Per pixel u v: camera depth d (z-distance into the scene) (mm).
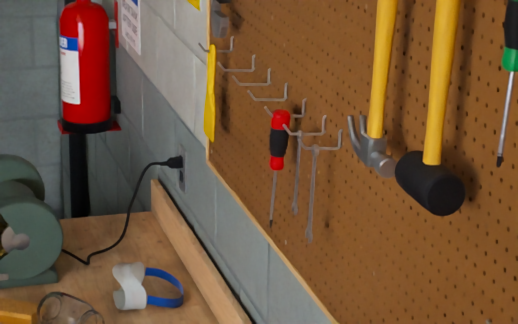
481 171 1597
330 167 2130
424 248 1783
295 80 2272
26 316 2879
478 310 1636
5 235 2948
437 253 1743
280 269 2536
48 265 2982
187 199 3265
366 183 1977
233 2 2620
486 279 1607
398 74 1825
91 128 4003
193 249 3104
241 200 2672
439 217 1727
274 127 2214
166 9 3329
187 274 3165
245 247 2771
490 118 1563
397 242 1876
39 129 5369
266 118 2459
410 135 1800
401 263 1867
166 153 3462
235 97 2659
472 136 1614
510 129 1516
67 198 5368
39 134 5375
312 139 2207
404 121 1817
